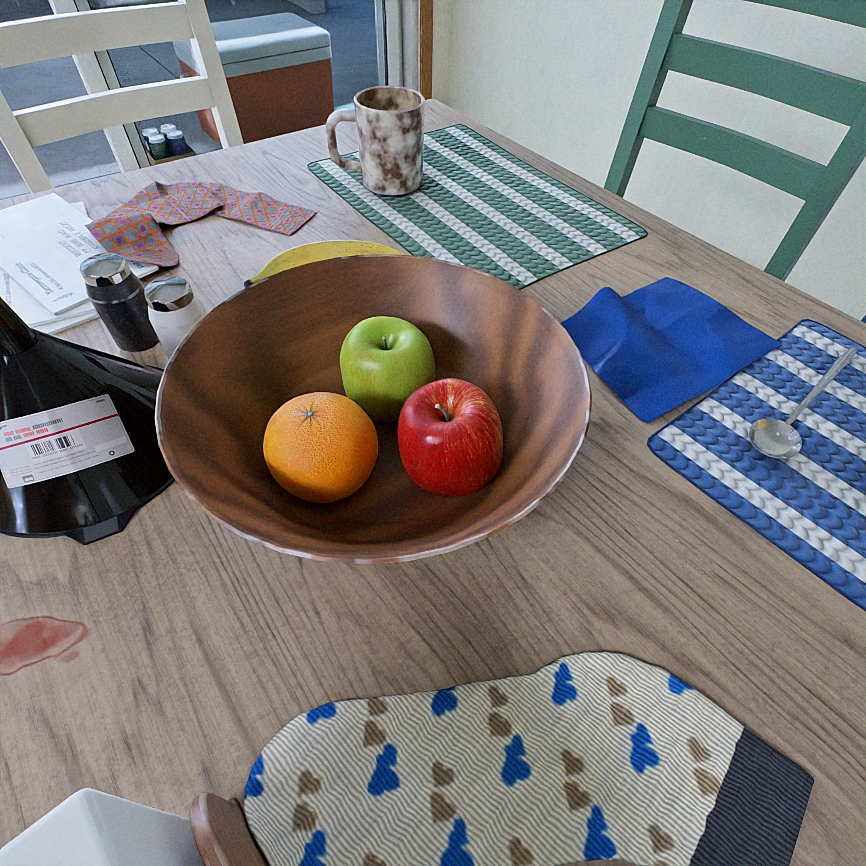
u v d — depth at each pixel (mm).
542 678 315
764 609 350
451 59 2403
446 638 331
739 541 381
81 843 163
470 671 320
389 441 422
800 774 289
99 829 166
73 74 2973
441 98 2510
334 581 353
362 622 336
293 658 321
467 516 358
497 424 360
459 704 304
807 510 397
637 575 362
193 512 383
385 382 393
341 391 455
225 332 399
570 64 1952
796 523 390
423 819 270
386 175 656
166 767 285
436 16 2260
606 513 393
